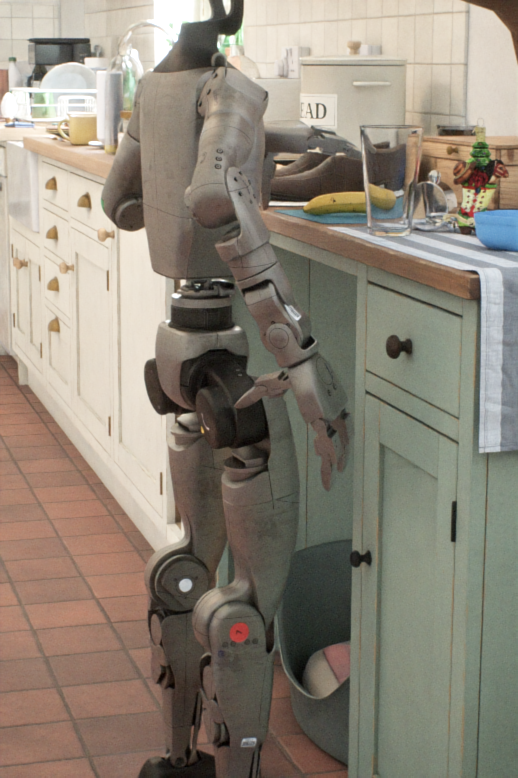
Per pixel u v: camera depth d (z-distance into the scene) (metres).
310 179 2.764
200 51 2.220
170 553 2.493
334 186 2.773
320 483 3.158
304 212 2.551
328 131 2.541
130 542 3.921
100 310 4.151
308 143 2.480
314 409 2.033
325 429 2.040
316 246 2.369
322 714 2.697
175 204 2.213
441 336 1.979
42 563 3.754
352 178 2.782
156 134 2.244
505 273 1.855
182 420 2.486
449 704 2.015
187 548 2.502
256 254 2.002
